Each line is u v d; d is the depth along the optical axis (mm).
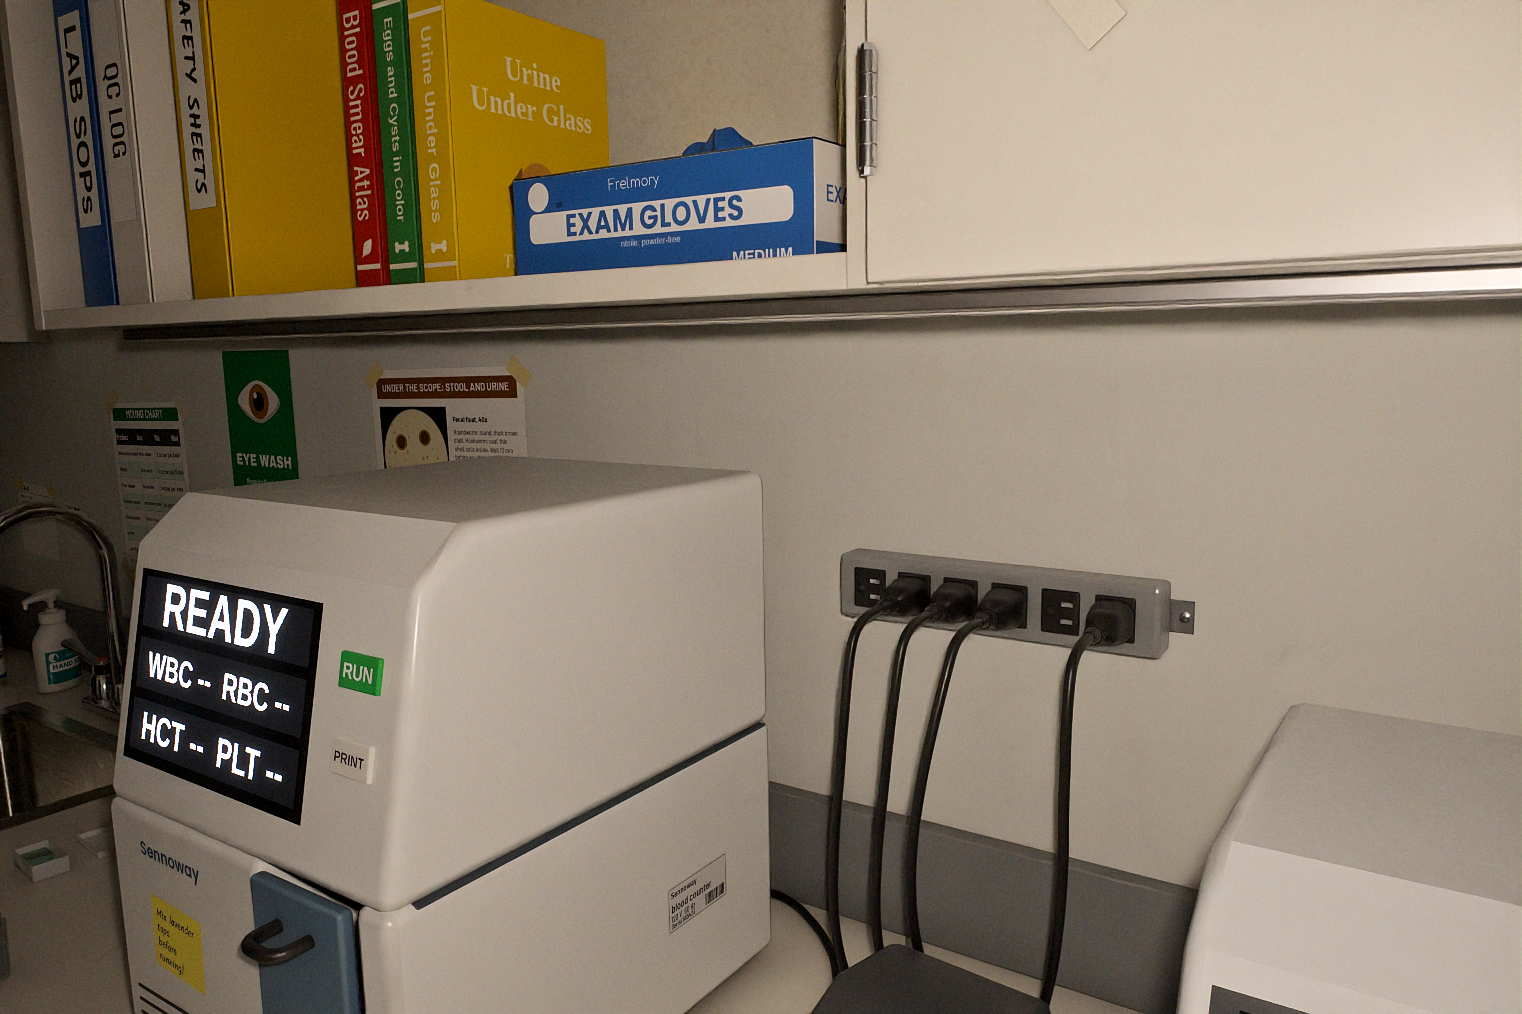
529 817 634
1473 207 362
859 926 918
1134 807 795
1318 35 380
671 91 926
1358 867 393
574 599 653
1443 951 361
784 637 954
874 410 873
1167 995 780
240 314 816
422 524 599
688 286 575
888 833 896
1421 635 676
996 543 829
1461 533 657
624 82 953
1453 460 654
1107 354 762
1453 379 648
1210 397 727
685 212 649
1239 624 736
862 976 683
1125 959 794
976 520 835
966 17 450
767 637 964
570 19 978
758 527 813
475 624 589
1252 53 392
